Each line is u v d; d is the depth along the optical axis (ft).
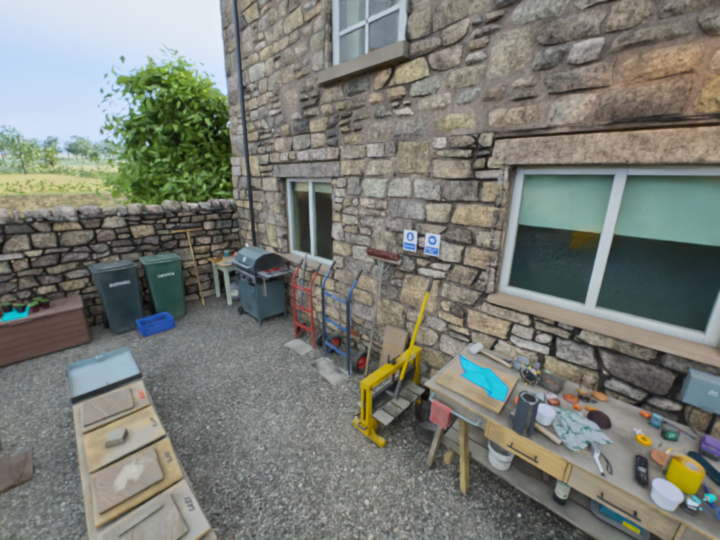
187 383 10.325
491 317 8.182
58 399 9.376
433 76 8.076
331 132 11.144
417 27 8.001
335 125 11.062
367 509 6.433
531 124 6.682
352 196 11.077
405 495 6.744
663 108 5.151
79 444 6.218
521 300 7.681
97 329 13.836
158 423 6.678
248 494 6.694
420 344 10.190
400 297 10.386
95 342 12.725
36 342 11.382
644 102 5.282
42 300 11.712
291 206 14.863
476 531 6.040
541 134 6.822
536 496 5.923
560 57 6.041
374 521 6.197
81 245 13.425
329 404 9.525
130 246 14.747
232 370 11.119
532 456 5.266
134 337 13.221
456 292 8.745
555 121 6.341
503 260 8.051
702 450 4.868
